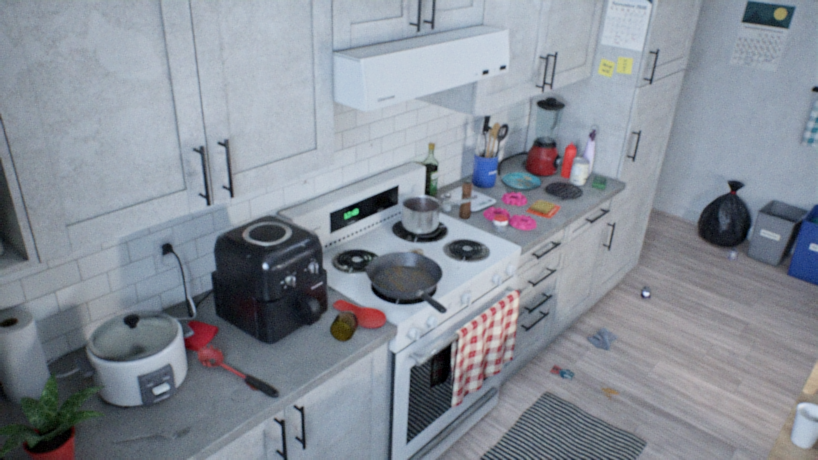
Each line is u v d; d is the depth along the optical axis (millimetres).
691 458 2895
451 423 2722
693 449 2944
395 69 1963
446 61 2135
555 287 3198
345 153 2574
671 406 3187
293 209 2421
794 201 4547
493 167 3143
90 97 1437
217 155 1731
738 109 4589
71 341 1951
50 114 1386
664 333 3724
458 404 2547
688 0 3245
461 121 3111
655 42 3109
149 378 1704
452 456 2836
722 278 4306
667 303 4005
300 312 2048
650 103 3339
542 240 2786
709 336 3720
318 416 2058
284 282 1940
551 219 2912
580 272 3412
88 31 1387
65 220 1489
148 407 1764
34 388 1755
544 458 2844
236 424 1723
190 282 2211
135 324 1760
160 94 1558
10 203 1399
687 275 4319
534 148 3329
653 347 3601
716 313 3933
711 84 4652
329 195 2546
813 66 4208
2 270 1414
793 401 3265
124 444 1647
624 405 3176
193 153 1673
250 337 2054
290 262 1939
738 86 4539
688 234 4857
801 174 4462
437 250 2602
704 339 3691
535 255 2838
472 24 2384
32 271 1790
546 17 2760
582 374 3367
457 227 2789
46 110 1377
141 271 2050
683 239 4781
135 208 1603
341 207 2532
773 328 3822
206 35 1588
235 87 1711
